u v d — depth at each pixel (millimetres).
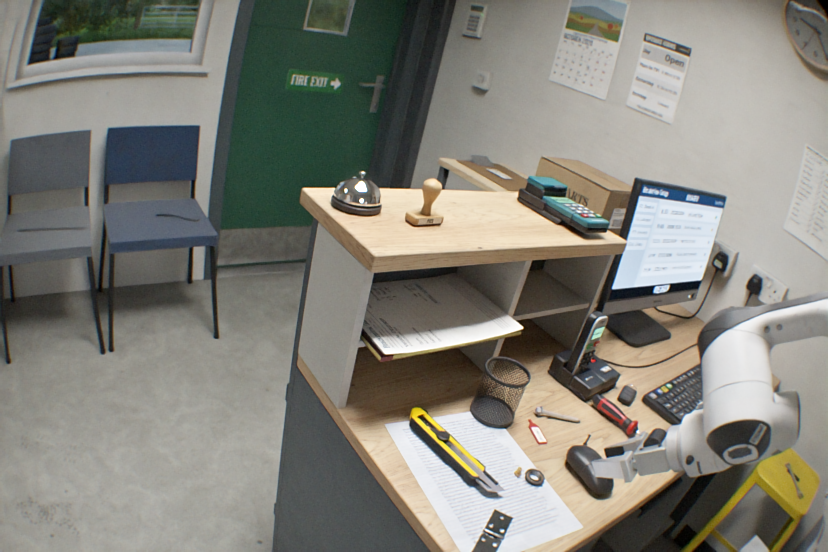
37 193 1899
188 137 2142
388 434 866
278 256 2920
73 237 1735
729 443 497
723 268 1489
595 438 966
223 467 1632
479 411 938
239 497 1543
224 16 2017
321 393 935
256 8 2159
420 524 719
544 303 1125
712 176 1542
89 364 1848
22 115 1668
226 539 1389
